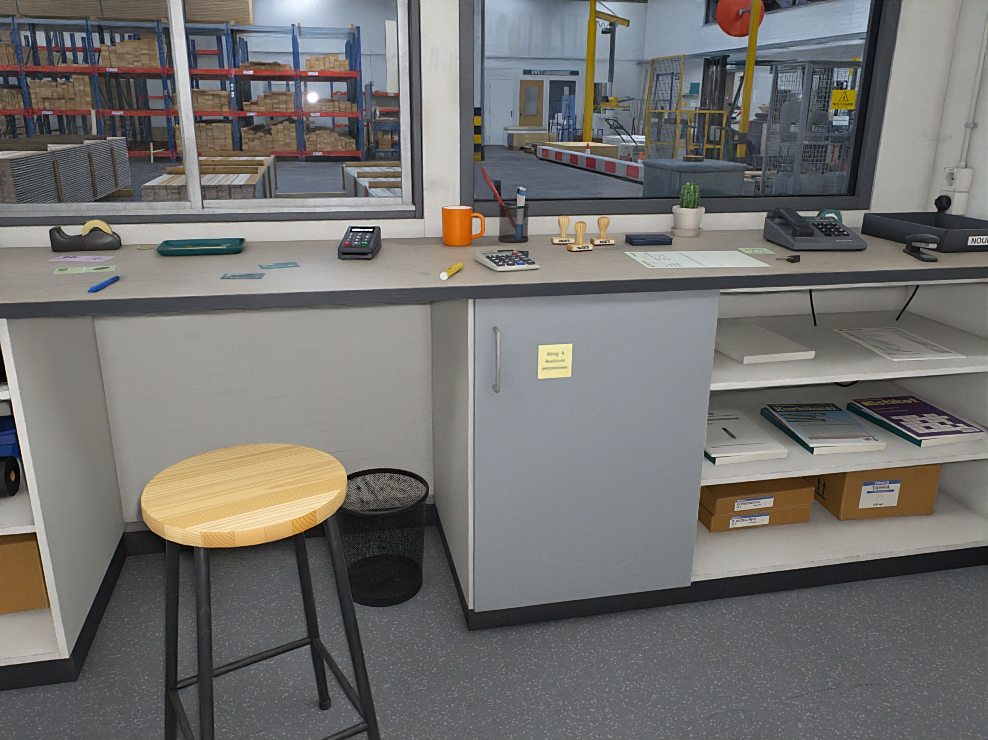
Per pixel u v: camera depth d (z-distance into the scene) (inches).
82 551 73.97
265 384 87.84
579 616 81.28
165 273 67.88
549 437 71.21
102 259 73.38
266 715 67.82
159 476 53.28
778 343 85.08
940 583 87.69
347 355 88.82
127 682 71.50
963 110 93.56
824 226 84.74
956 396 95.63
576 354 69.30
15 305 57.80
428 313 89.34
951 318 95.69
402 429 92.93
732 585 84.31
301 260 74.09
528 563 74.80
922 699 70.42
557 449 71.75
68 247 76.95
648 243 83.82
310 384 88.93
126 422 85.85
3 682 70.11
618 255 78.17
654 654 75.86
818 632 79.28
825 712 68.79
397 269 70.49
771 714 68.50
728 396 100.39
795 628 79.86
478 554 73.33
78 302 58.65
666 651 76.29
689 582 79.54
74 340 75.32
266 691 70.58
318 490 51.57
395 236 87.11
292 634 78.19
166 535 47.58
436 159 85.54
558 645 76.99
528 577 75.27
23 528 65.15
